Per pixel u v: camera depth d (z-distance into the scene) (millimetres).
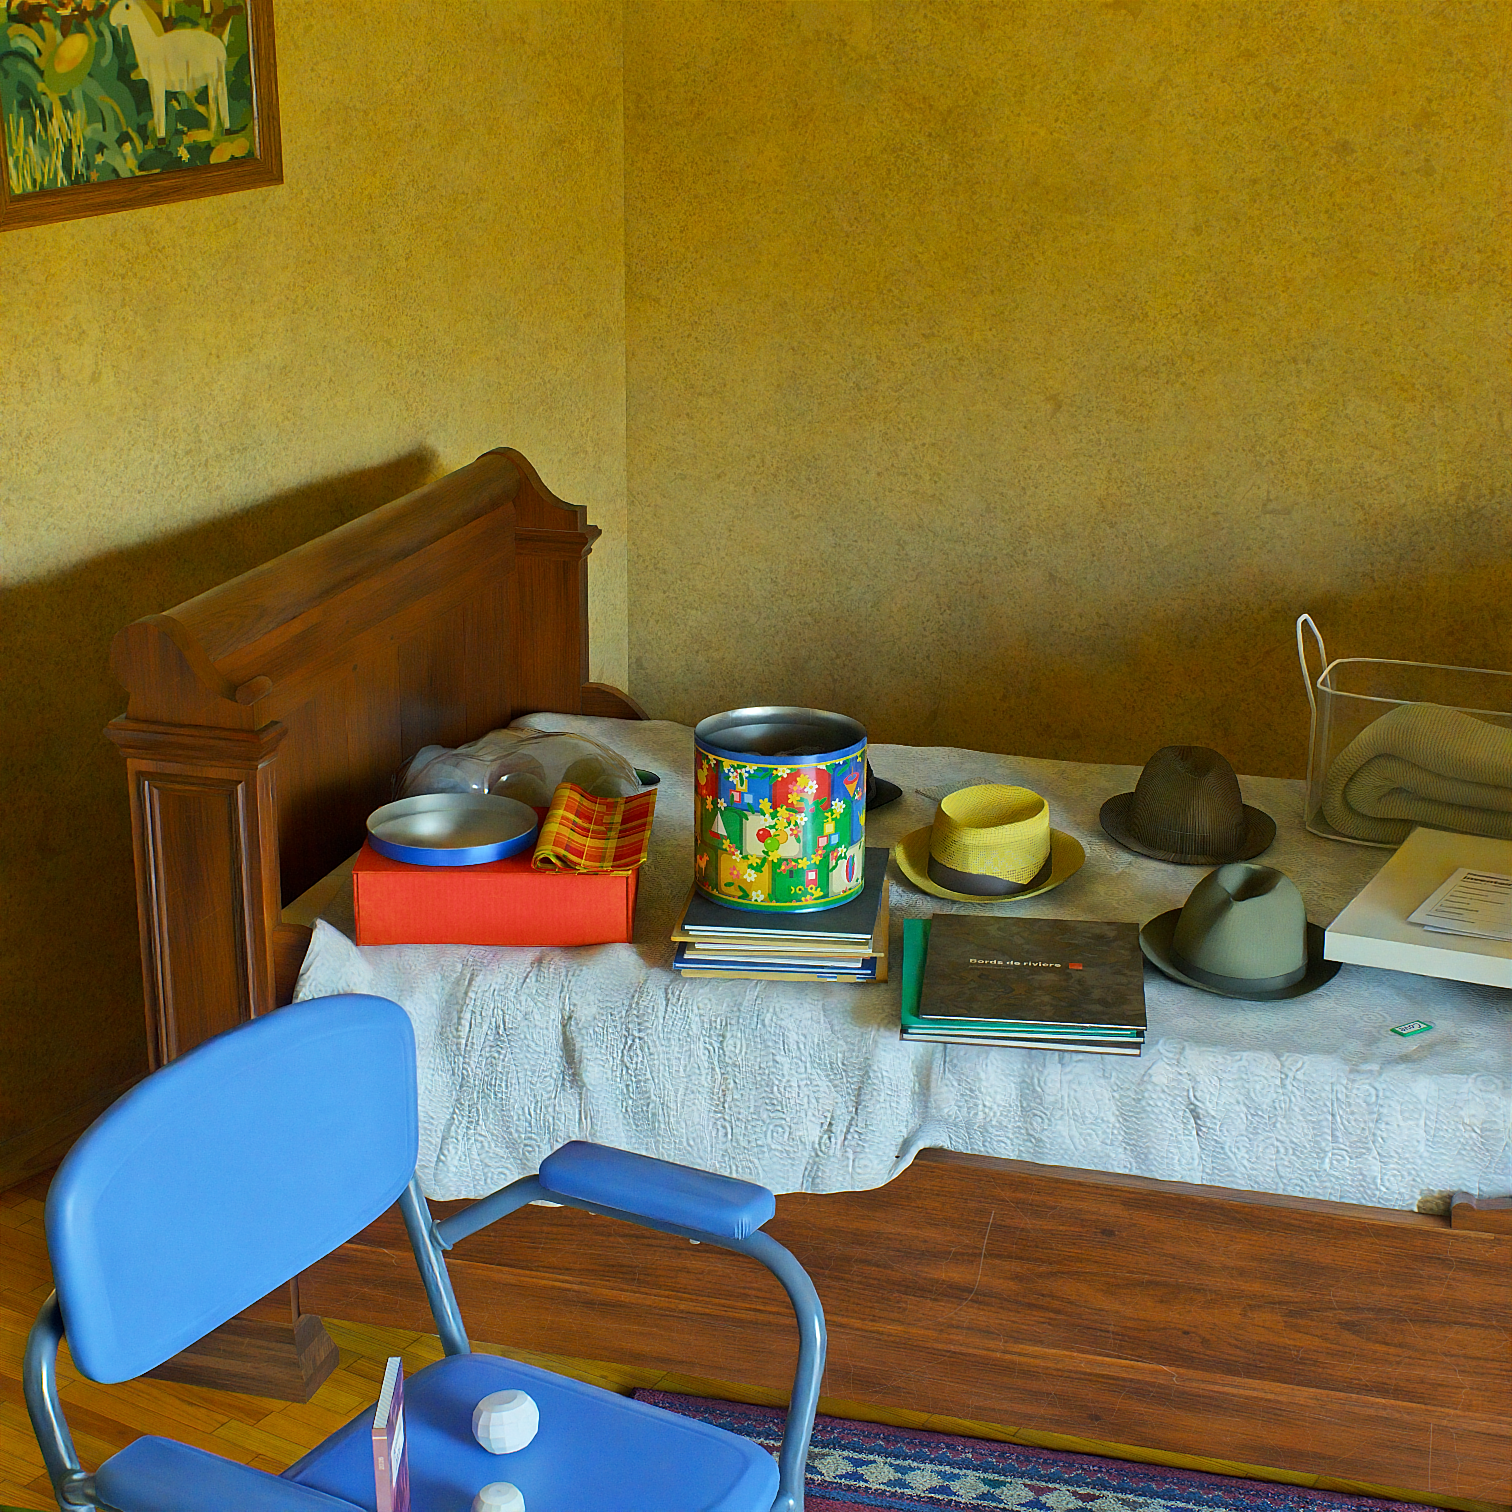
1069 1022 2793
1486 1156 2718
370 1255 3096
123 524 3657
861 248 4381
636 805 3227
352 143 3948
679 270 4589
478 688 3924
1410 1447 2786
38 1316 1978
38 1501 2930
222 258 3742
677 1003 2935
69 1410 3114
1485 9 3732
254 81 3715
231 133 3703
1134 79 4043
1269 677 4188
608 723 3963
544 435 4520
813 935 2962
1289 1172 2774
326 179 3910
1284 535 4110
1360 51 3844
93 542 3612
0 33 3301
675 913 3183
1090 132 4106
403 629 3583
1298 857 3397
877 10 4248
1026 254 4221
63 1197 1917
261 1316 3143
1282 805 3608
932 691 4538
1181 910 3117
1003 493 4360
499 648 3997
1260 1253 2775
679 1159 2926
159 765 2962
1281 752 4212
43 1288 3399
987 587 4424
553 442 4547
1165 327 4125
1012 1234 2852
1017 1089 2832
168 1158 2016
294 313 3897
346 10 3885
